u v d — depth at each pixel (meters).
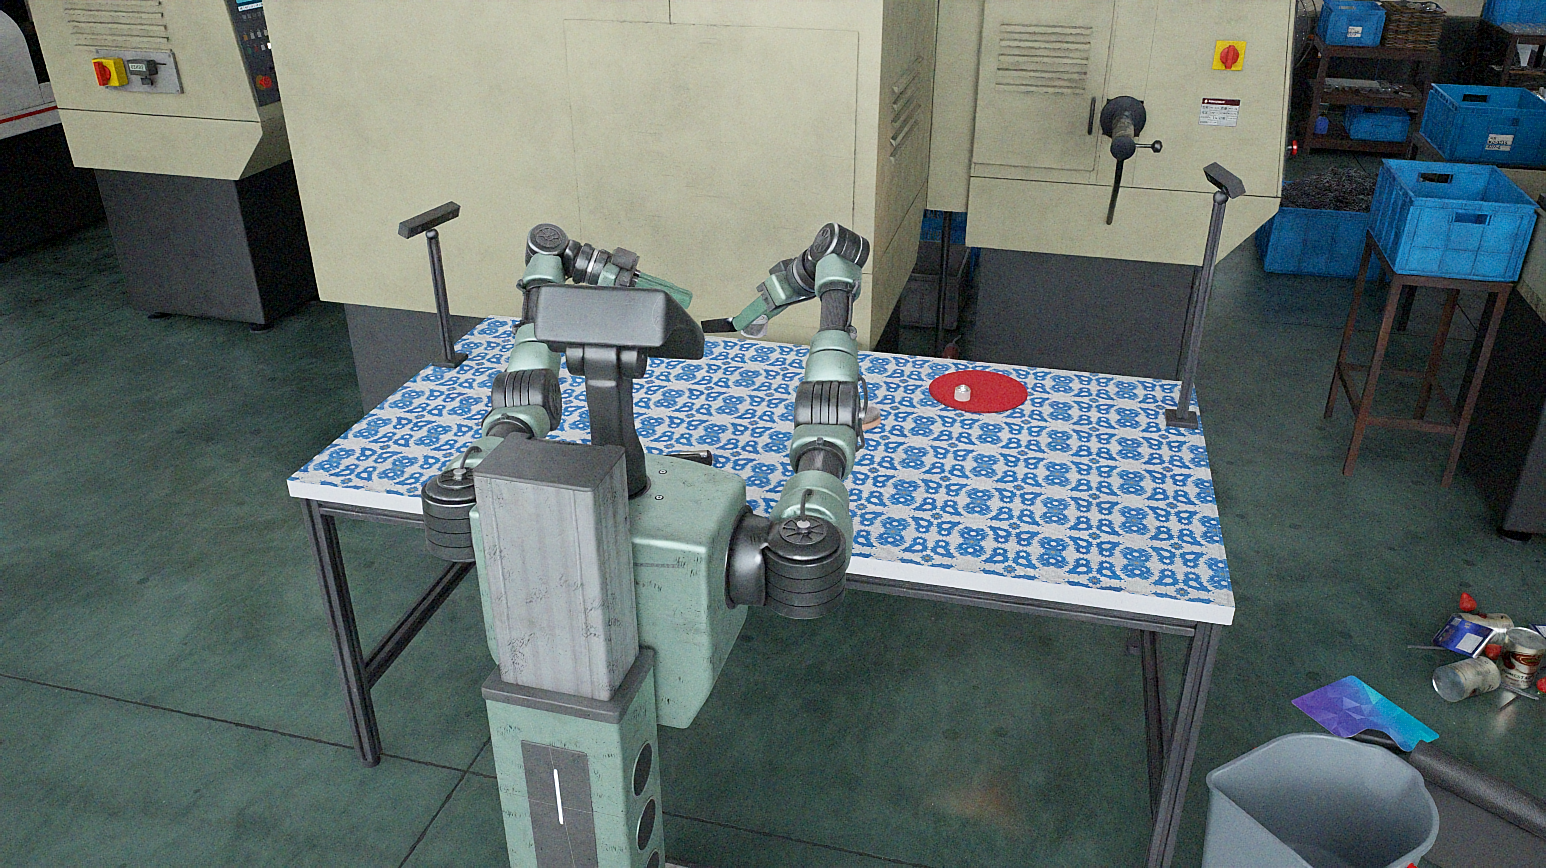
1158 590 1.797
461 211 2.858
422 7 2.646
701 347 1.346
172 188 4.273
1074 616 1.844
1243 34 3.044
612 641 1.231
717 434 2.259
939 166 3.458
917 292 4.503
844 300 1.745
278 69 2.814
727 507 1.330
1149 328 3.490
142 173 4.278
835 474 1.513
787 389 2.440
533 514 1.159
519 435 1.223
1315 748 2.145
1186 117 3.171
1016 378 2.489
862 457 2.176
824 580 1.333
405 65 2.722
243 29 3.920
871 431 2.270
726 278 2.747
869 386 2.453
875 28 2.407
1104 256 3.399
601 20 2.551
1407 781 2.063
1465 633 2.701
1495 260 3.141
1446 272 3.187
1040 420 2.312
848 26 2.419
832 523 1.386
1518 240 3.104
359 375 3.234
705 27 2.494
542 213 2.802
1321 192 5.048
